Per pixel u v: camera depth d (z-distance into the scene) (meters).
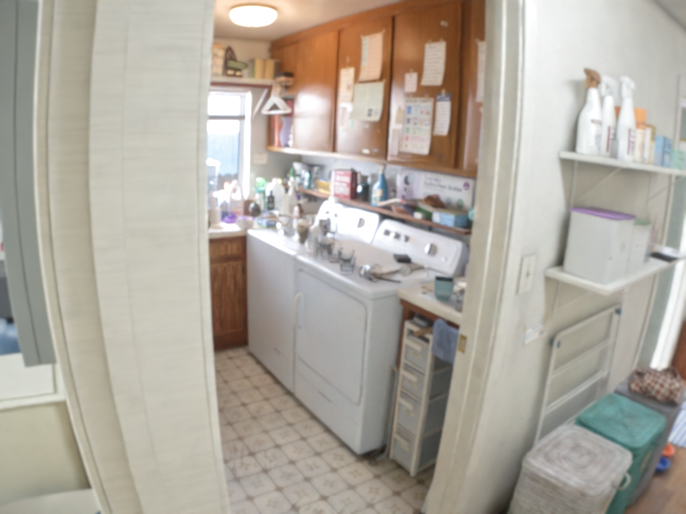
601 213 1.294
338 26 2.774
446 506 1.547
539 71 1.193
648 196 1.863
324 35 2.895
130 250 0.399
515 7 1.108
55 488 1.199
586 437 1.496
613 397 1.761
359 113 2.670
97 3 0.319
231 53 3.431
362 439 2.232
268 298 2.950
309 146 3.193
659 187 1.952
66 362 0.390
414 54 2.237
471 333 1.387
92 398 0.405
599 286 1.263
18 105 0.530
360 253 2.604
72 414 0.402
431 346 1.866
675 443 2.179
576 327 1.599
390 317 2.124
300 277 2.552
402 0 2.263
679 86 1.902
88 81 0.340
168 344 0.441
